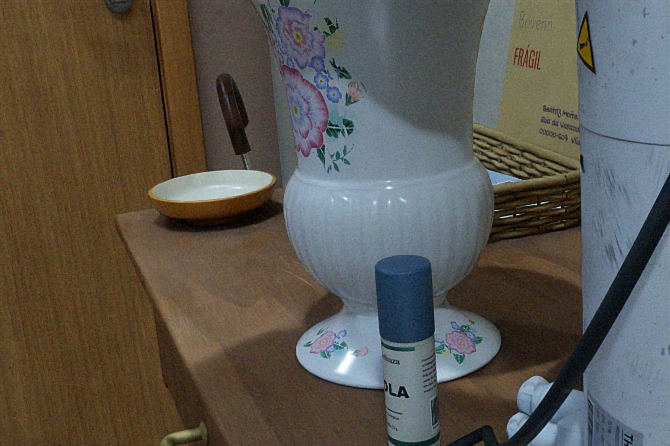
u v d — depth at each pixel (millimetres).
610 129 292
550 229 775
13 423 1979
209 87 1943
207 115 1955
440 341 552
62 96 1861
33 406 1983
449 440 475
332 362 554
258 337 618
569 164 807
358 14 476
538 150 858
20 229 1894
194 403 754
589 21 293
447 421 493
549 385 405
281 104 1941
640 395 304
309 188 530
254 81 1968
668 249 285
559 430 357
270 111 1993
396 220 507
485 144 961
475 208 526
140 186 1948
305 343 586
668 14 266
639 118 281
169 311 676
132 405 2049
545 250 734
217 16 1916
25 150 1863
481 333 572
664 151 278
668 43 268
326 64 497
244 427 505
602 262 308
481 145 968
